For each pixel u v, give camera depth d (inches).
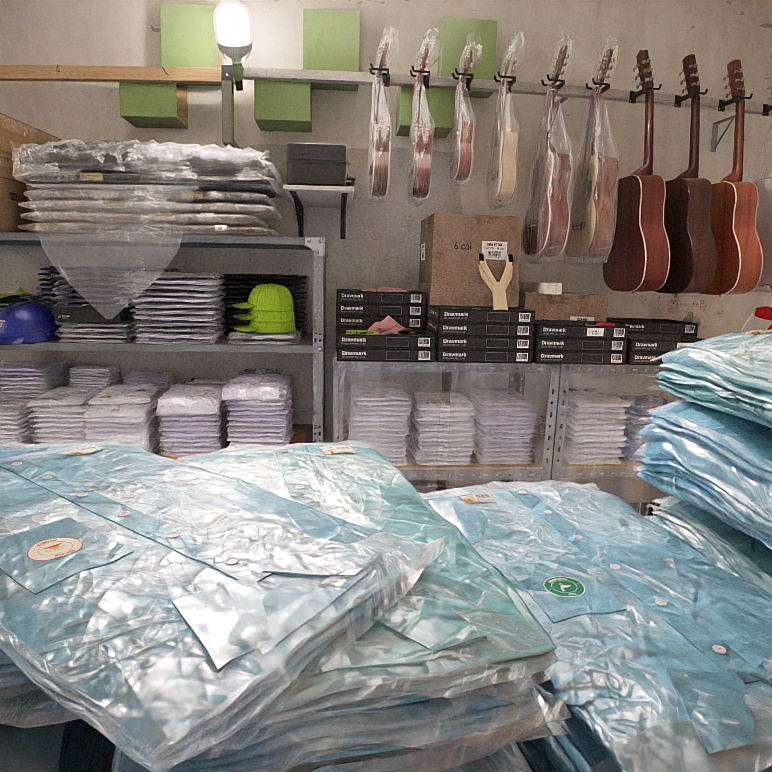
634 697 16.53
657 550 25.53
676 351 32.15
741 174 95.57
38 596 15.22
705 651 18.29
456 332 84.82
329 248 105.60
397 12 98.53
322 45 94.89
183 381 108.17
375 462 31.19
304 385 110.21
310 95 99.91
